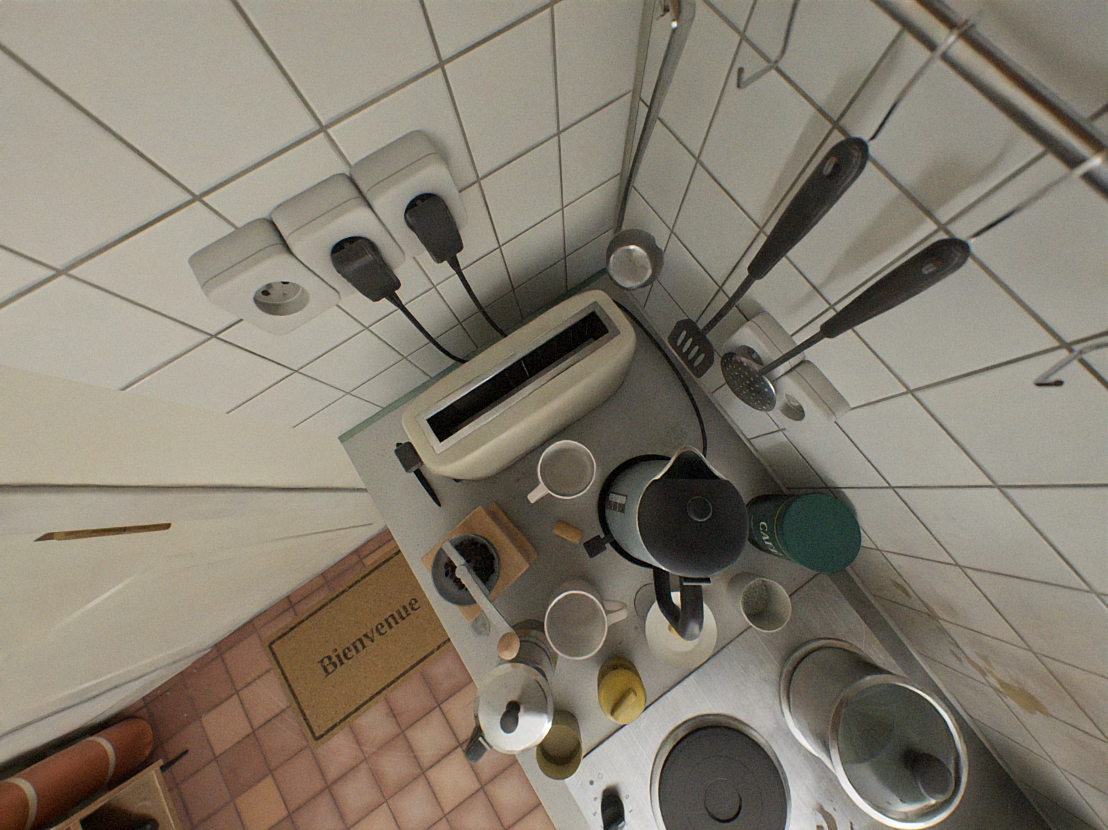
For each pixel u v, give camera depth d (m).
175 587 0.755
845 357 0.344
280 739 1.329
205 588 0.857
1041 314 0.211
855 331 0.319
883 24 0.198
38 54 0.168
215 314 0.318
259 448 0.529
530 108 0.329
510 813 1.267
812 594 0.551
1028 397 0.239
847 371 0.351
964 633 0.424
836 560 0.445
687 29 0.245
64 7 0.162
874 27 0.201
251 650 1.390
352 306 0.400
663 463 0.433
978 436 0.281
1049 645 0.335
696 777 0.498
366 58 0.235
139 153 0.212
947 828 0.493
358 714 1.333
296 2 0.199
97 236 0.231
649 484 0.380
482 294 0.520
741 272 0.395
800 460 0.506
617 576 0.566
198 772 1.315
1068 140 0.147
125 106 0.195
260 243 0.270
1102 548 0.253
